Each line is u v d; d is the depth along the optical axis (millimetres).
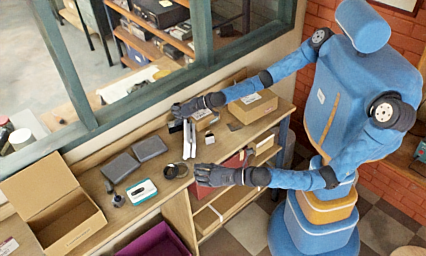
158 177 1552
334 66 1318
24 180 1310
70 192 1397
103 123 1544
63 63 1267
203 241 2284
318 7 2061
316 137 1476
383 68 1178
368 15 1079
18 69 3945
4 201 1412
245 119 1736
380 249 2178
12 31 4642
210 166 1179
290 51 2272
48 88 3641
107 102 2054
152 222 2233
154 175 1561
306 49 1481
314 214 1775
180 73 1793
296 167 2690
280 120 1861
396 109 1071
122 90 2131
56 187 1370
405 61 1209
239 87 1558
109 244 2046
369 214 2360
